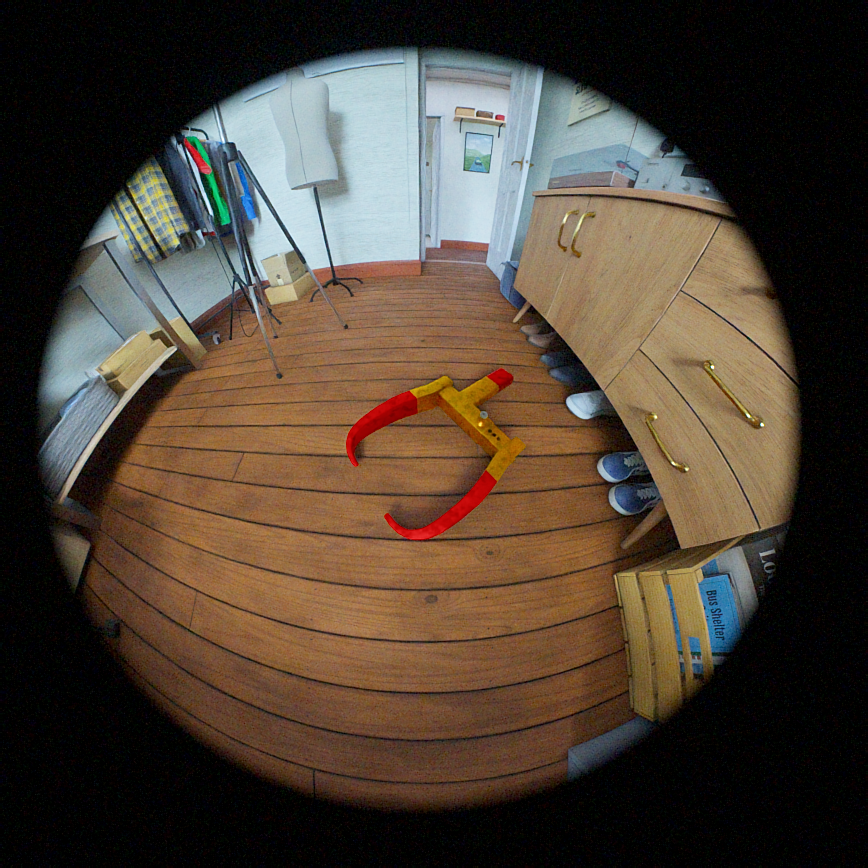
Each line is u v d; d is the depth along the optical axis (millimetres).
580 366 721
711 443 184
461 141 1517
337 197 1089
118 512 393
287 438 611
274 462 559
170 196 387
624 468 475
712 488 175
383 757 161
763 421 99
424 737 192
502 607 349
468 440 603
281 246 1346
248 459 563
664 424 279
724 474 158
